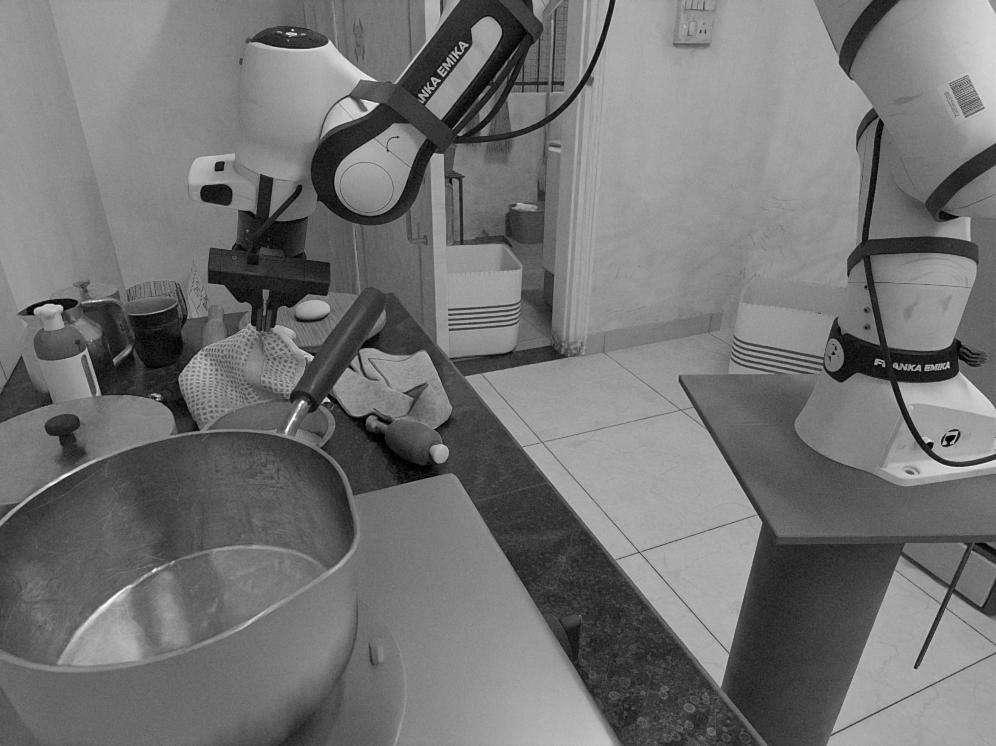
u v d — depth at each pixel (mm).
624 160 2627
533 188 4757
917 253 635
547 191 3248
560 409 2524
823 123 2952
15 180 1152
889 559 758
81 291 935
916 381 665
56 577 326
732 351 2592
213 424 697
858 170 3163
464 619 415
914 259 633
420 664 385
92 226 1758
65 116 1673
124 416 704
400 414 829
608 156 2591
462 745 341
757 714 915
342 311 1066
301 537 387
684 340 3130
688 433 2375
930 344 652
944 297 629
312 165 592
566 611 550
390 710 355
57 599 326
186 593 363
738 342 2537
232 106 2003
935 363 658
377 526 495
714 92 2658
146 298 964
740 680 930
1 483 595
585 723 352
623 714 465
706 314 3163
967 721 1365
